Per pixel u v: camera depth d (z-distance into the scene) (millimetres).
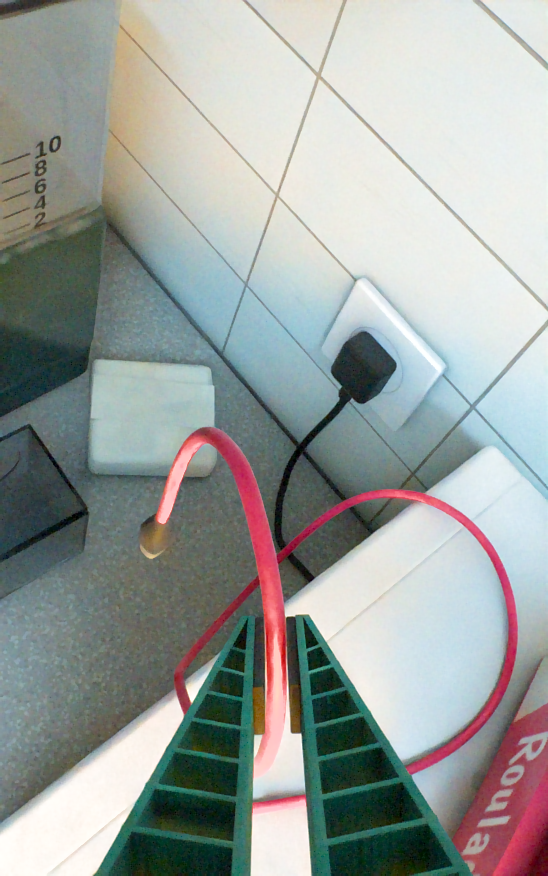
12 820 314
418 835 111
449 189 474
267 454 726
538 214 439
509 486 440
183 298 765
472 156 452
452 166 465
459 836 337
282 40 514
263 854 330
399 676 377
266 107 555
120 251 787
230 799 117
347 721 139
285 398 718
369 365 557
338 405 614
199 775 129
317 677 157
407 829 110
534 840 304
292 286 631
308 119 531
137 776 331
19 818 315
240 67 555
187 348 756
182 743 134
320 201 561
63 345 644
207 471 686
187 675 624
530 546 426
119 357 734
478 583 409
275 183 587
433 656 385
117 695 605
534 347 485
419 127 469
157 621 636
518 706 385
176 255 736
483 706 380
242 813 114
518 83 410
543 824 308
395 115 477
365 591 392
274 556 178
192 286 742
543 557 425
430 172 479
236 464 189
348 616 384
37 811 317
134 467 668
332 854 108
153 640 629
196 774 129
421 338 549
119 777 329
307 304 628
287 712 357
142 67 637
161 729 341
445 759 365
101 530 658
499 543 422
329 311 612
